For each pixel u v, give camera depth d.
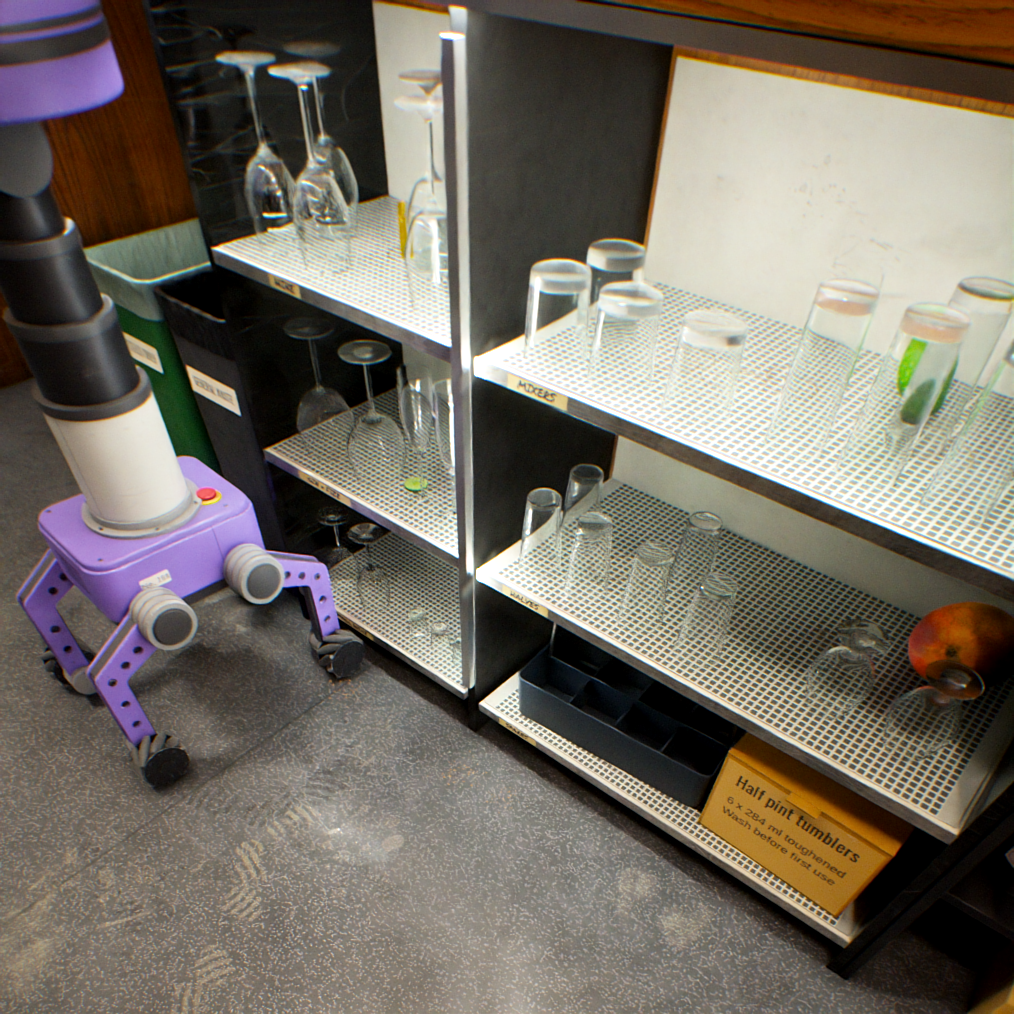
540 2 0.593
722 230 0.949
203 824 1.320
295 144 1.087
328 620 1.480
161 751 1.300
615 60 0.811
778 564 1.157
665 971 1.174
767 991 1.158
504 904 1.239
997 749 0.934
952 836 0.858
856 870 1.033
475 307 0.850
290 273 1.018
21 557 1.769
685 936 1.212
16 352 2.249
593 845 1.316
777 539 1.170
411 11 1.035
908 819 0.885
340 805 1.353
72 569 1.188
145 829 1.310
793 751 0.939
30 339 0.948
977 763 0.919
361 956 1.175
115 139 1.335
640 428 0.793
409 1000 1.134
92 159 1.325
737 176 0.902
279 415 1.315
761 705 0.970
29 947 1.169
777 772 1.050
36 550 1.787
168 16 0.894
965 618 0.915
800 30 0.501
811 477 0.733
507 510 1.126
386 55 1.098
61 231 0.902
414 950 1.184
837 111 0.804
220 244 1.082
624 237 0.987
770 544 1.184
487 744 1.453
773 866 1.158
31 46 0.706
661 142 0.937
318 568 1.376
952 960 1.199
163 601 1.160
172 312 1.268
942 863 0.895
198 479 1.273
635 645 1.034
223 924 1.202
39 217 0.874
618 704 1.325
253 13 0.959
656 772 1.231
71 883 1.240
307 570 1.359
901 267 0.852
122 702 1.249
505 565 1.137
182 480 1.194
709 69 0.855
